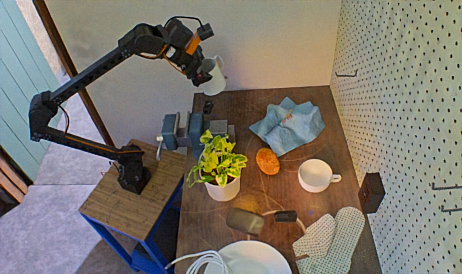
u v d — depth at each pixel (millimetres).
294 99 1356
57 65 2962
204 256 897
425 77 597
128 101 1440
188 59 988
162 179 1338
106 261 1802
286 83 1399
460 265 492
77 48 1227
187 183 1099
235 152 1181
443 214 549
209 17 1163
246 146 1198
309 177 1083
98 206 1257
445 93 532
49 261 1799
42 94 930
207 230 978
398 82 721
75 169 2278
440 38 533
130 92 1403
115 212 1236
